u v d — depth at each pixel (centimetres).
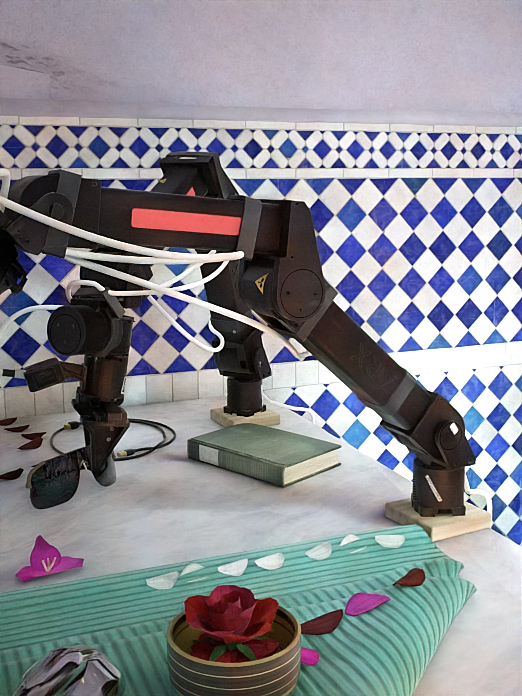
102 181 150.3
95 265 75.3
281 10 159.7
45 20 144.6
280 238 84.2
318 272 85.2
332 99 166.5
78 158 148.0
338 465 124.6
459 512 101.2
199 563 88.8
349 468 123.8
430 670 72.7
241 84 159.2
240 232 81.6
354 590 82.5
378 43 168.2
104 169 150.0
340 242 169.7
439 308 181.0
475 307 184.4
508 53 179.6
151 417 151.1
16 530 102.4
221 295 136.1
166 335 159.5
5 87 144.0
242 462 120.5
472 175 178.5
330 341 89.2
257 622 62.6
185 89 155.4
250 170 160.2
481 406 189.6
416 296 178.4
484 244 182.7
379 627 72.5
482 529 101.9
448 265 180.1
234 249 82.5
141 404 159.9
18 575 88.1
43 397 152.8
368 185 169.9
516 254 186.1
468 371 186.7
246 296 88.9
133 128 150.7
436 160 174.8
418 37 171.2
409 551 92.8
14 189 74.6
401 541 93.6
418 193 174.4
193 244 80.2
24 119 143.8
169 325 159.3
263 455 120.2
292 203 82.6
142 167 152.5
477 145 177.7
